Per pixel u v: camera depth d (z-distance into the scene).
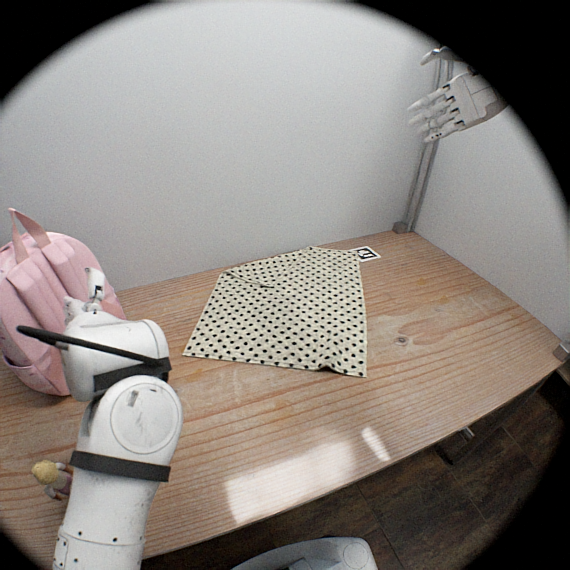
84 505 0.221
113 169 0.678
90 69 0.525
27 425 0.568
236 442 0.534
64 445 0.536
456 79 0.342
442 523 0.976
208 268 0.957
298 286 0.867
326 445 0.521
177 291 0.886
